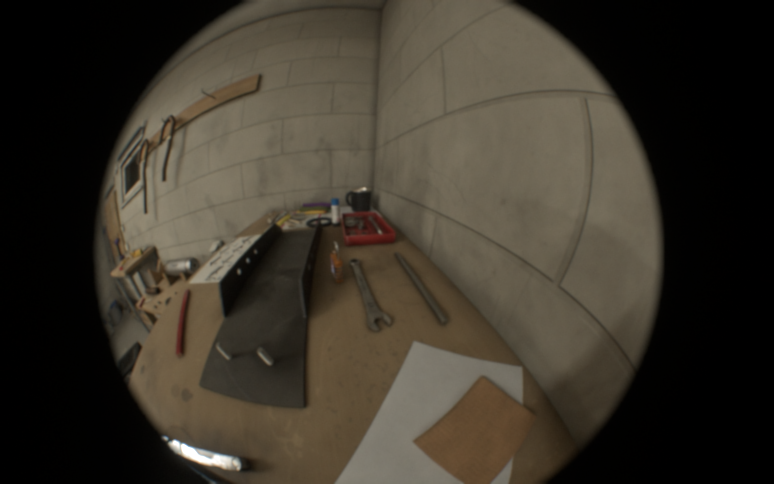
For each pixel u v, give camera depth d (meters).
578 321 0.062
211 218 0.630
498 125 0.128
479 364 0.133
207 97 0.252
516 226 0.145
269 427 0.063
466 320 0.196
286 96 0.479
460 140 0.205
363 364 0.144
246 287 0.225
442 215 0.293
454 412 0.088
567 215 0.079
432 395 0.110
